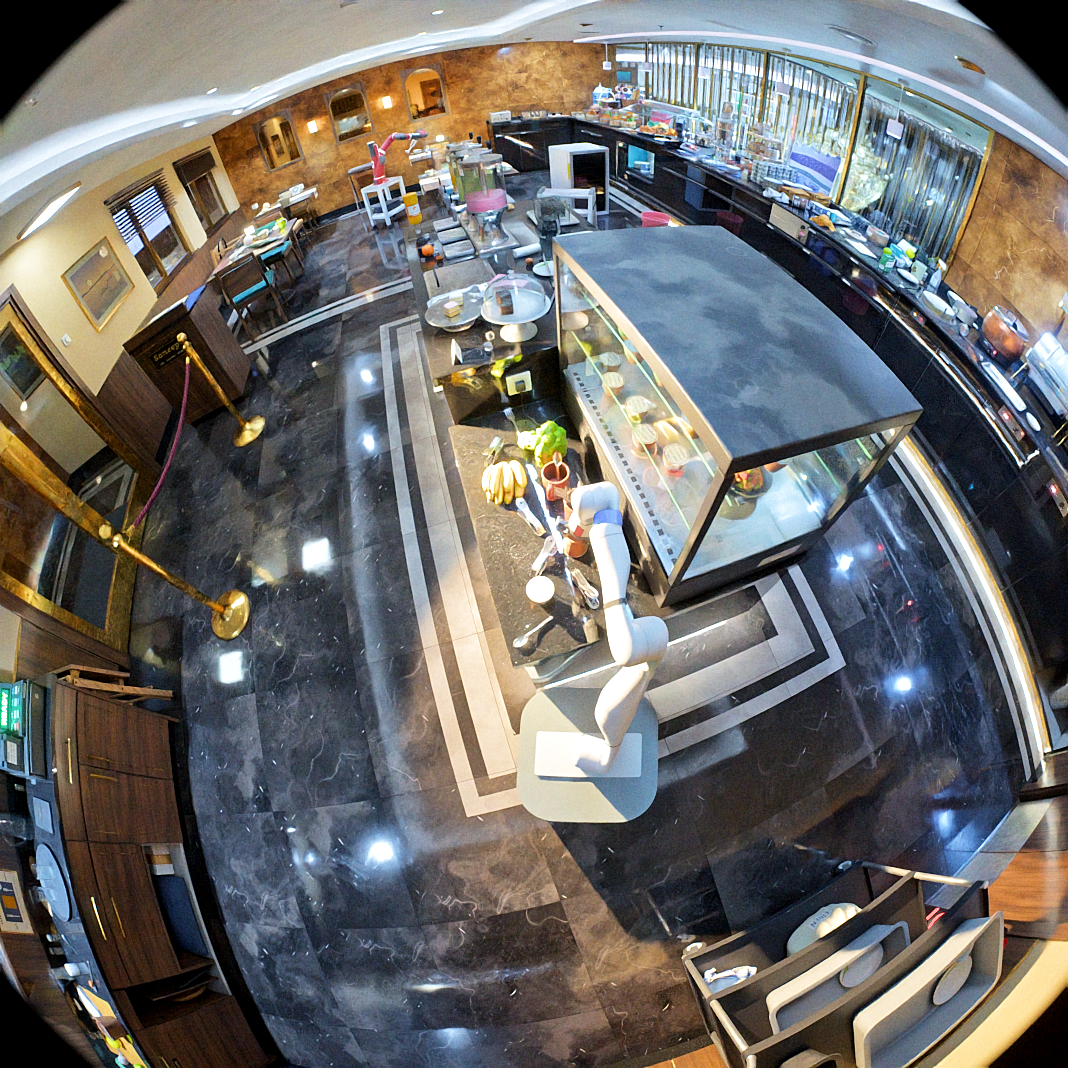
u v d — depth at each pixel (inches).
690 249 36.41
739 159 119.27
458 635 73.49
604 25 76.14
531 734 54.22
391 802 60.45
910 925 26.24
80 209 45.02
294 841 56.53
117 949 19.83
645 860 53.86
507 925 49.94
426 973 45.20
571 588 48.25
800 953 29.05
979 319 62.78
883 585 70.40
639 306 30.94
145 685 70.54
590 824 57.52
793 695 63.47
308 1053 31.52
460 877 54.24
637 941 47.00
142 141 41.36
